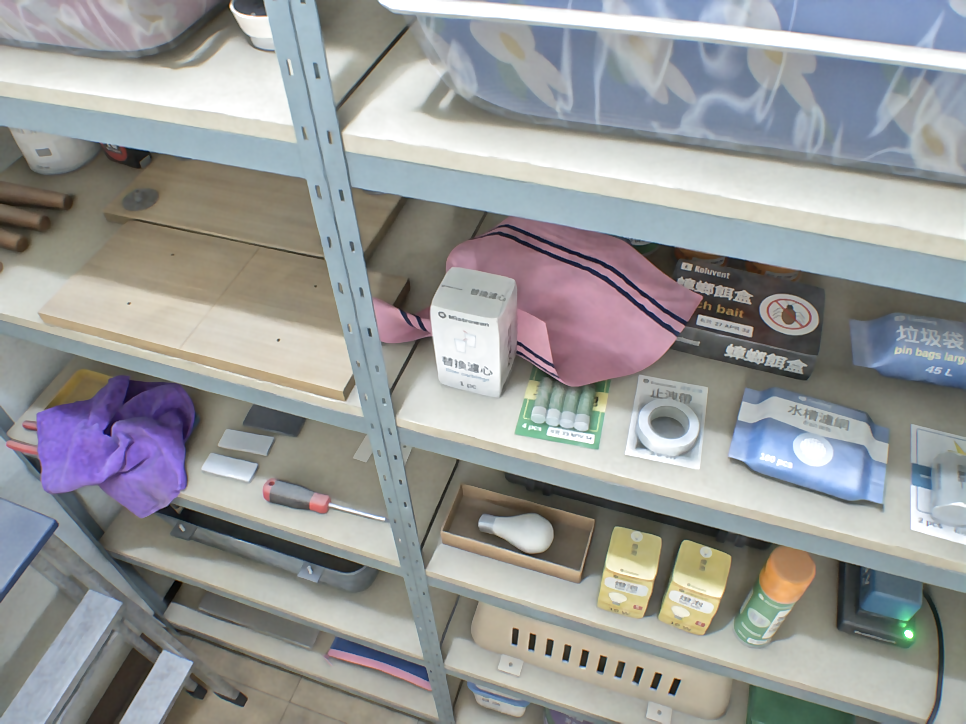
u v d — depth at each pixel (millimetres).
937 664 921
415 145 511
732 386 782
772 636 932
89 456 1134
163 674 1518
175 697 1501
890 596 891
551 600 998
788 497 693
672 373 797
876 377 783
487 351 730
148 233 957
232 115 545
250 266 907
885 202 452
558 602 996
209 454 1173
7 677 1359
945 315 839
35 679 1263
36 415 1205
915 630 951
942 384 755
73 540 1455
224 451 1176
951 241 432
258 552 1363
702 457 725
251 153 565
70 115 599
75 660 1288
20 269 947
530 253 818
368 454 1161
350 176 549
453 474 1150
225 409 1232
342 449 1171
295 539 1106
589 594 1002
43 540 1172
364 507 1102
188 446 1185
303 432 1196
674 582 888
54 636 1459
